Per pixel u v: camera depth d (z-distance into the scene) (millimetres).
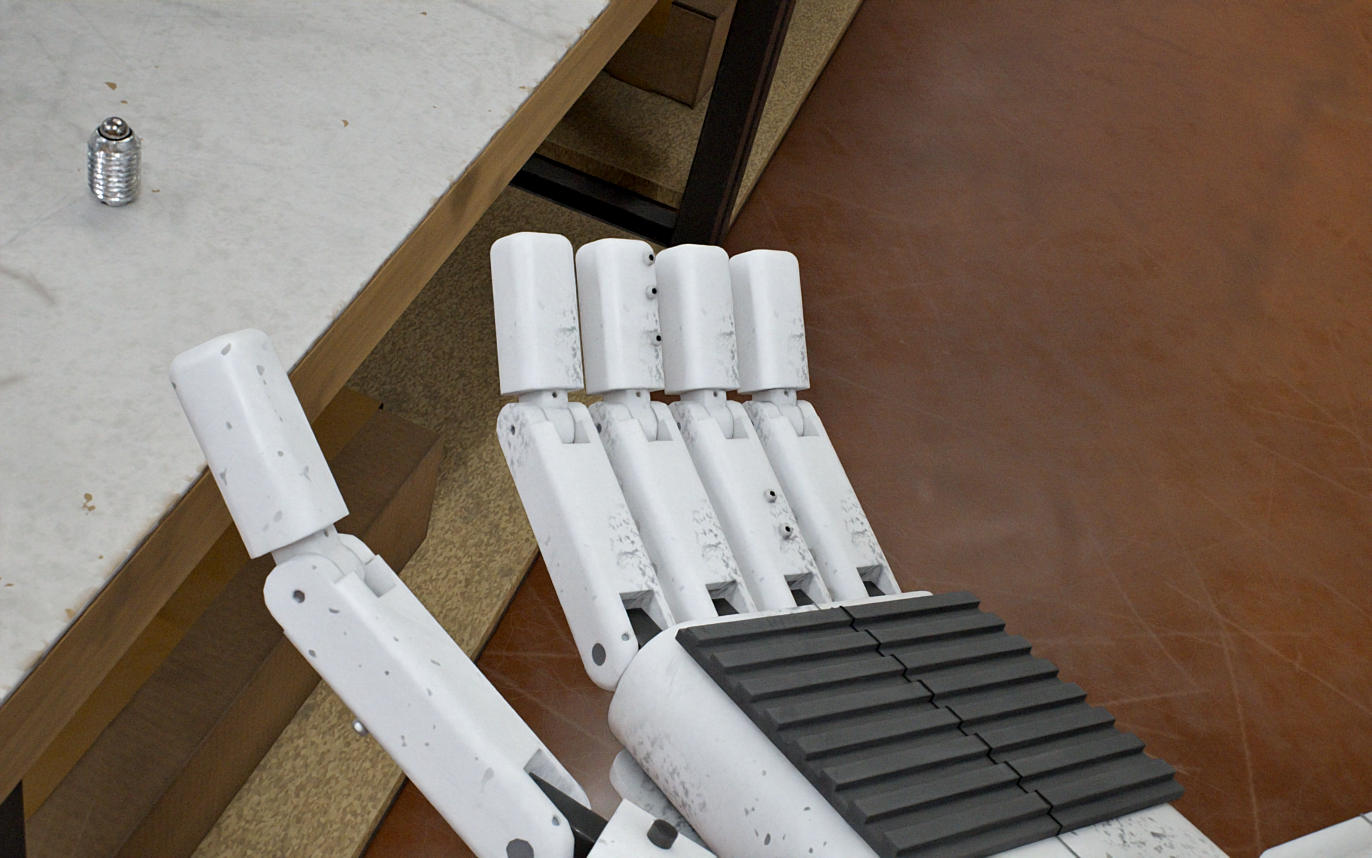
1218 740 1642
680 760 269
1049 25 2695
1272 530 1897
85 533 428
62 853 966
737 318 350
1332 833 221
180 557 462
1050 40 2657
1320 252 2372
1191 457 1960
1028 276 2156
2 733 395
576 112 1876
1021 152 2381
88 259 502
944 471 1839
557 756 1448
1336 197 2500
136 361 476
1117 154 2441
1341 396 2123
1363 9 3038
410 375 1502
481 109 609
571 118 1865
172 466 451
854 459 1819
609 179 1828
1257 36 2848
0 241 499
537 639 1536
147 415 462
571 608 294
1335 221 2447
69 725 1026
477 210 618
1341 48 2892
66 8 595
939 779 261
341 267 527
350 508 1209
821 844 249
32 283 489
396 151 578
